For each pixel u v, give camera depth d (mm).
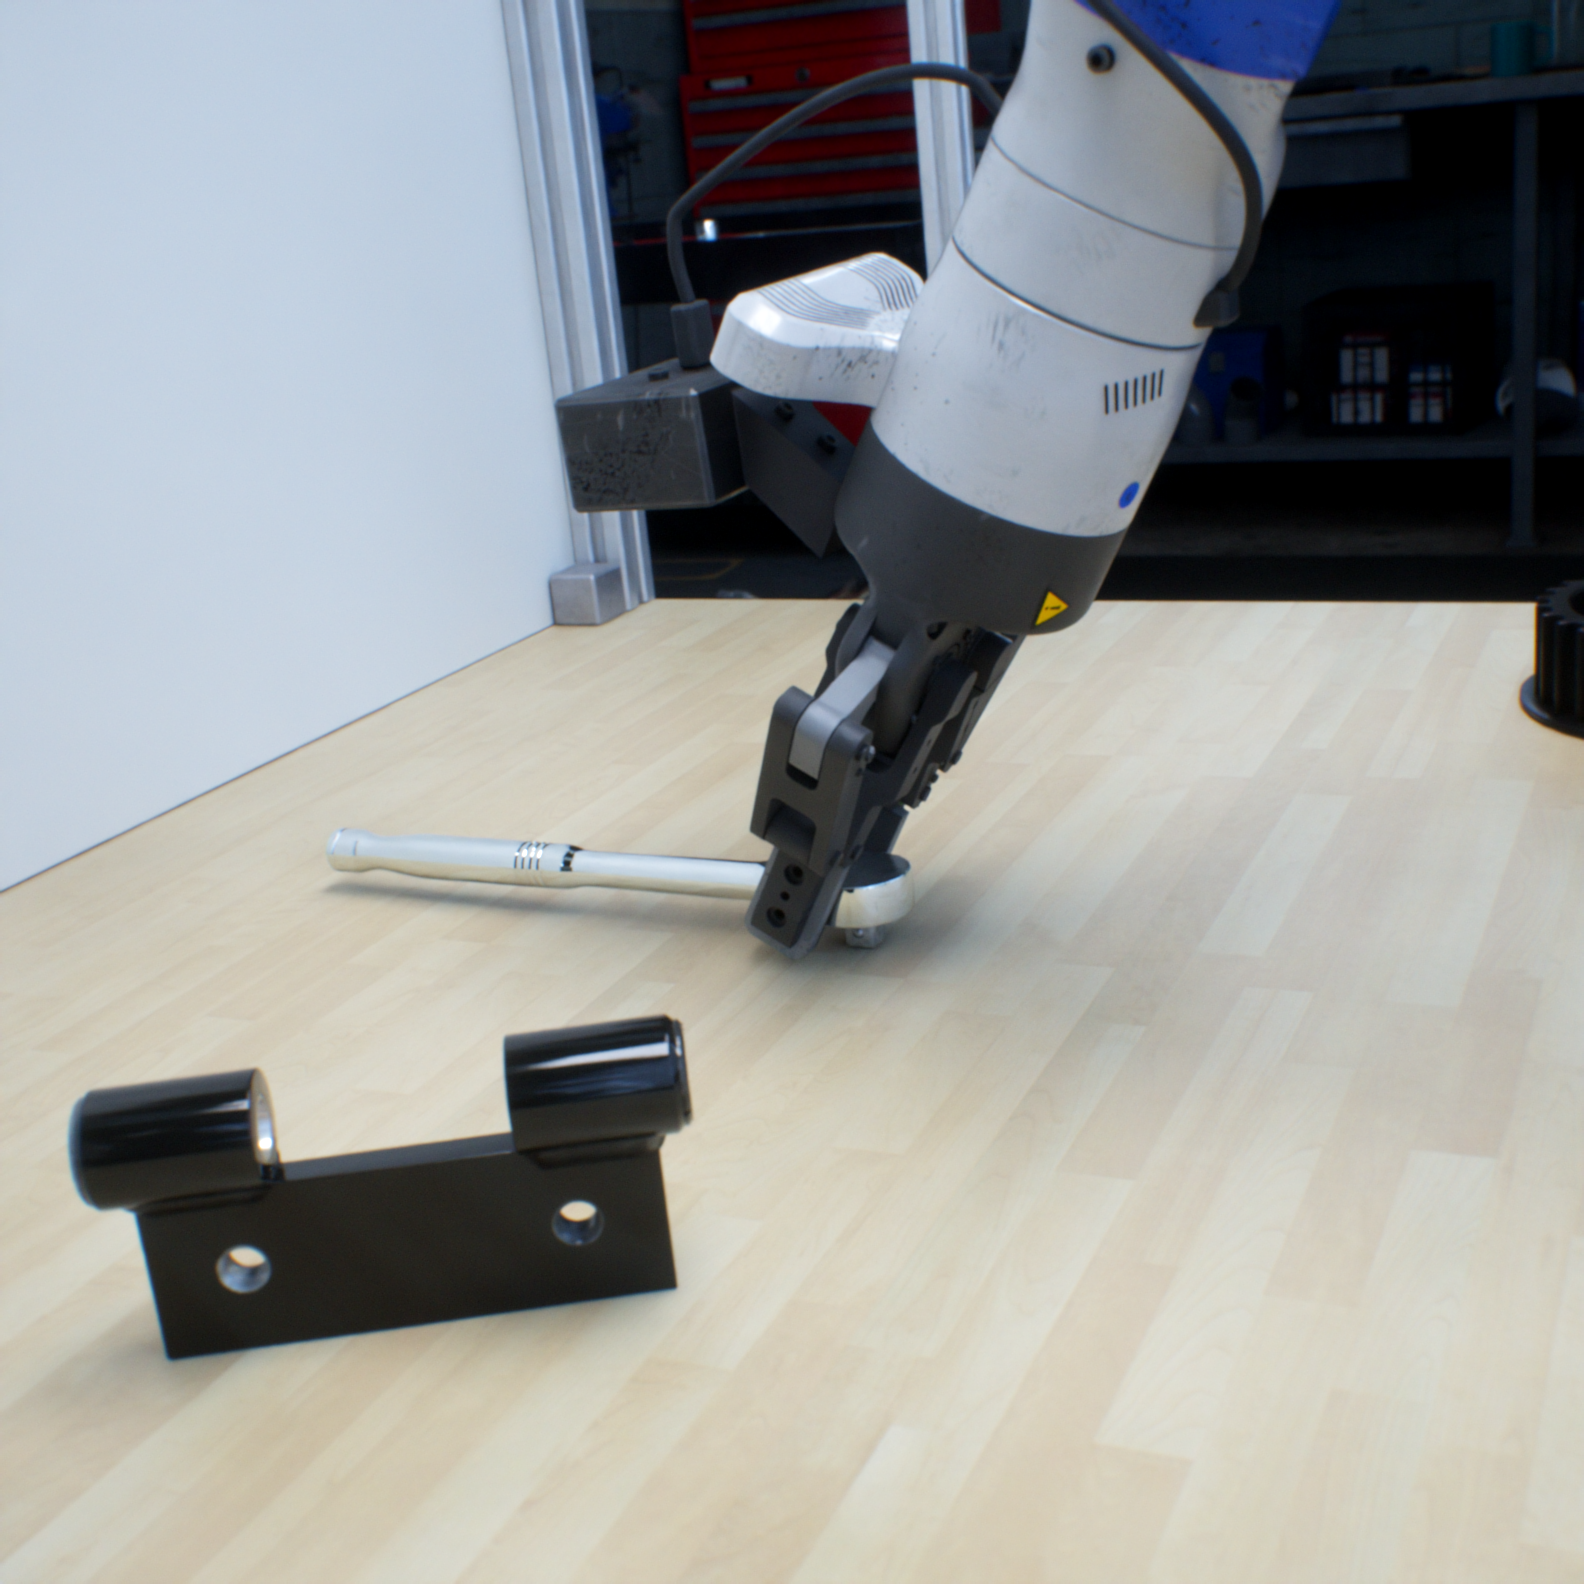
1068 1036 550
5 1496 399
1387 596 3866
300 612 895
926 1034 560
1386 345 4332
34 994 650
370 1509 385
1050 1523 363
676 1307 441
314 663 905
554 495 1079
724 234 2408
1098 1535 359
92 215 775
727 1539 367
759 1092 536
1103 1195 469
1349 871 645
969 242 506
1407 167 4049
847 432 4955
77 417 773
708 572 2393
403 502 959
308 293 891
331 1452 403
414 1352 434
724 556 2475
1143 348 500
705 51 4856
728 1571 359
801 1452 389
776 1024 575
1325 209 4822
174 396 819
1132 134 470
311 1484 394
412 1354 433
